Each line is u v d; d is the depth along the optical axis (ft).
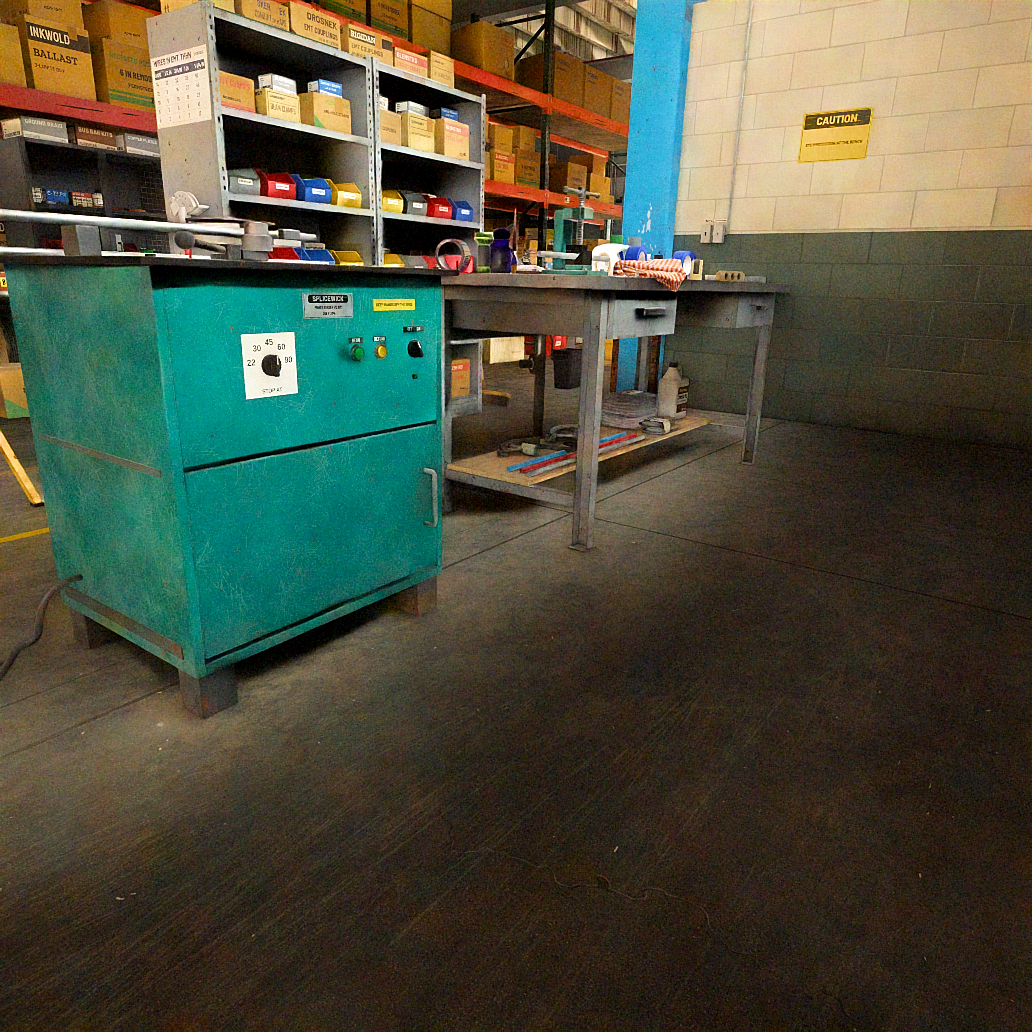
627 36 37.269
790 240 15.616
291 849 3.786
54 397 5.002
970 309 14.023
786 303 15.952
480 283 7.809
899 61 13.793
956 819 4.132
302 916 3.392
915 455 13.310
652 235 16.962
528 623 6.361
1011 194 13.267
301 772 4.375
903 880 3.694
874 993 3.095
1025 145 12.997
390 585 6.038
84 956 3.165
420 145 13.830
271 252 12.311
